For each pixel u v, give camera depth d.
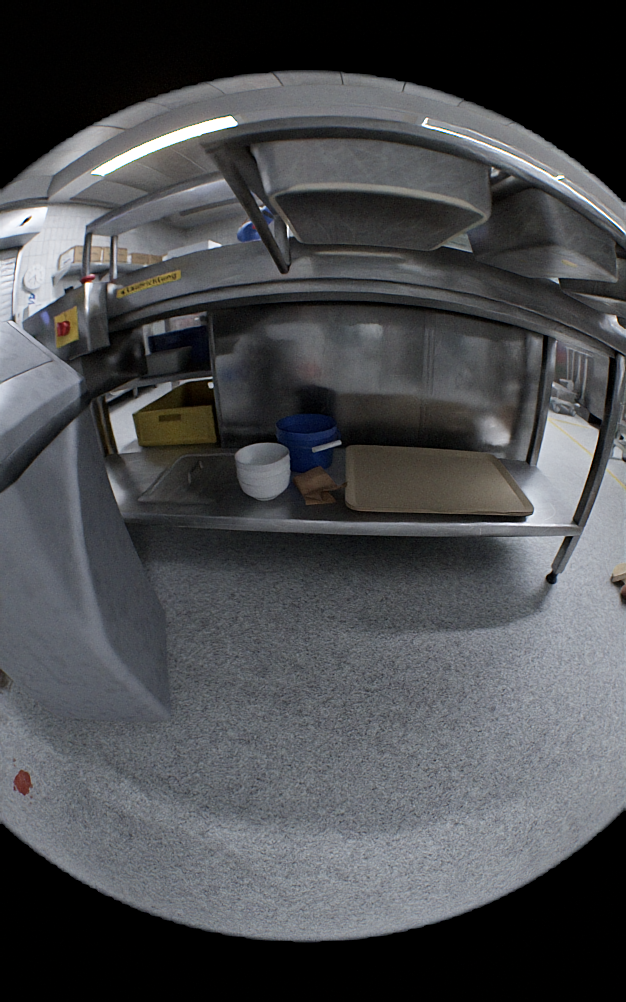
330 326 0.921
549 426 2.173
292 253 0.439
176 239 3.896
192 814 0.355
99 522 0.494
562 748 0.361
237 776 0.456
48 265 1.601
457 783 0.394
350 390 1.037
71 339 0.471
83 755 0.411
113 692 0.443
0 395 0.230
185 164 1.651
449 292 0.465
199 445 1.326
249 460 0.871
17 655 0.338
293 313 0.907
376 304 0.860
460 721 0.529
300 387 1.050
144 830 0.280
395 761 0.475
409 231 0.276
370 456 1.033
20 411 0.257
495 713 0.521
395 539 1.075
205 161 1.708
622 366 0.414
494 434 1.045
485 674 0.620
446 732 0.513
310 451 0.922
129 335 0.811
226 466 1.027
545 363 0.792
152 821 0.311
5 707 0.420
